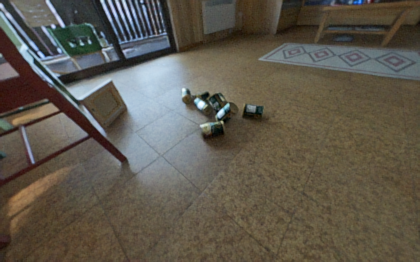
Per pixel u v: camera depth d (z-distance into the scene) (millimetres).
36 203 575
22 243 474
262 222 467
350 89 1054
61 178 656
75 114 483
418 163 580
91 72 1704
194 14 2266
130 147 773
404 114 807
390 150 636
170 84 1376
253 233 447
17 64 355
